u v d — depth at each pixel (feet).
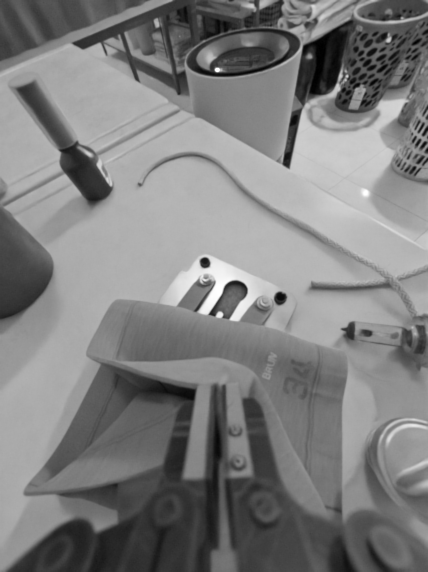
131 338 0.648
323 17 4.969
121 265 0.890
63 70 2.002
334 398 0.571
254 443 0.198
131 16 3.192
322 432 0.547
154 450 0.339
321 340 0.661
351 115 6.146
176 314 0.625
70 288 0.871
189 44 7.388
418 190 4.666
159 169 1.147
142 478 0.458
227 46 1.603
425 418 0.546
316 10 4.767
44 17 2.721
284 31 1.518
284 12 5.231
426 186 4.686
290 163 5.234
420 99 5.079
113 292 0.836
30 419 0.666
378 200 4.683
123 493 0.482
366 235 0.806
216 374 0.320
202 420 0.214
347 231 0.824
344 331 0.664
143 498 0.491
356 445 0.540
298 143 5.891
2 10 2.533
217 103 1.434
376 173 5.040
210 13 5.891
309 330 0.679
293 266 0.787
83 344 0.755
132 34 8.606
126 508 0.481
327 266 0.769
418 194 4.619
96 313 0.804
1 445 0.644
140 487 0.479
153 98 1.520
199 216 0.957
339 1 5.048
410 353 0.596
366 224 0.827
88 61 2.024
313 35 5.197
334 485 0.501
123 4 3.048
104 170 1.036
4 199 1.210
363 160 5.284
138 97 1.557
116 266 0.891
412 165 4.598
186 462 0.173
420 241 4.122
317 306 0.710
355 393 0.589
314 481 0.508
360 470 0.518
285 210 0.910
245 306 0.681
